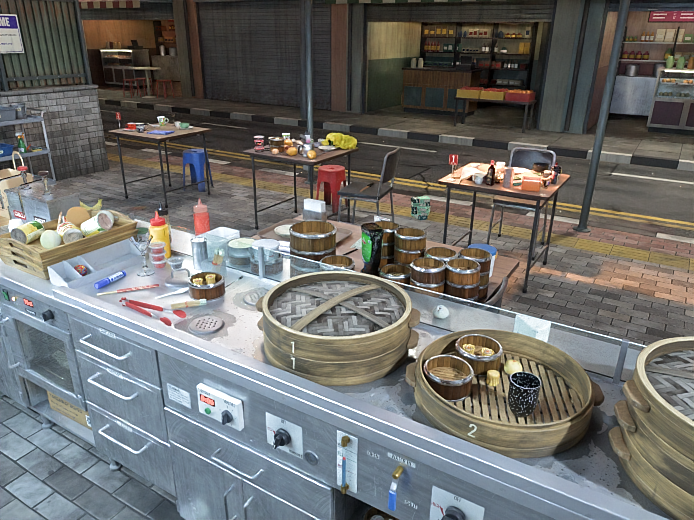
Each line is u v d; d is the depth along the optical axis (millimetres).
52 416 2432
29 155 5853
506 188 3822
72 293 1925
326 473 1500
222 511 1840
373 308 1623
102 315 1829
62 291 1939
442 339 1576
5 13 6004
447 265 2040
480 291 2149
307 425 1476
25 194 2532
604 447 1282
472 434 1259
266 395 1508
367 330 1518
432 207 5937
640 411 1152
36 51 6369
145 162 7809
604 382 1524
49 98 6506
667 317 3671
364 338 1449
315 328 1520
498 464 1181
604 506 1078
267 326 1554
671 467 1076
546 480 1140
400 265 2188
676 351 1313
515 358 1601
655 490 1119
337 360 1460
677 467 1064
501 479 1178
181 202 6009
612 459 1246
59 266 2088
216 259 2119
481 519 1260
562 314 3691
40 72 6458
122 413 2015
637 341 3372
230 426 1631
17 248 2133
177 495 1968
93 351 1977
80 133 6939
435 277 2007
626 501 1135
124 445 2004
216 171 7358
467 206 5982
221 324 1787
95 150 7165
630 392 1155
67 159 6860
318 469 1513
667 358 1278
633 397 1139
